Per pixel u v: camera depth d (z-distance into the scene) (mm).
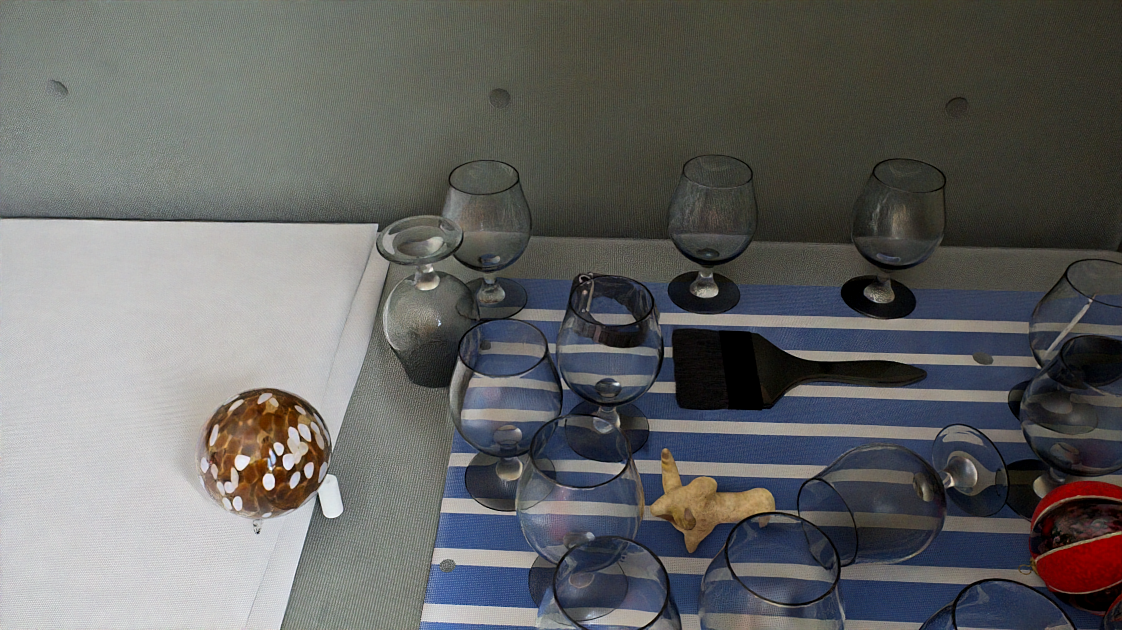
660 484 783
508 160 1051
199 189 1093
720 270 1018
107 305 965
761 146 1027
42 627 675
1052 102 981
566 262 1030
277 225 1081
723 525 750
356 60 985
